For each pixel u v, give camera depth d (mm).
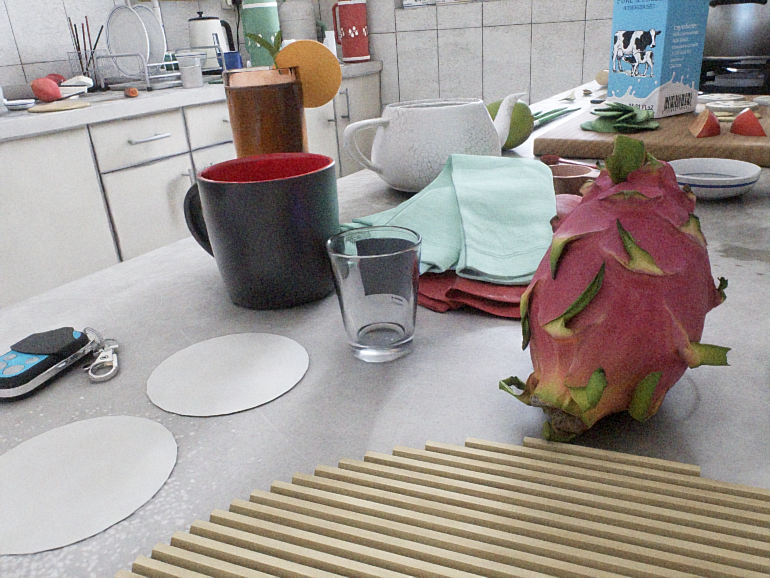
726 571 175
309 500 215
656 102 780
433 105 656
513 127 747
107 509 230
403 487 216
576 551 185
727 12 972
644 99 793
